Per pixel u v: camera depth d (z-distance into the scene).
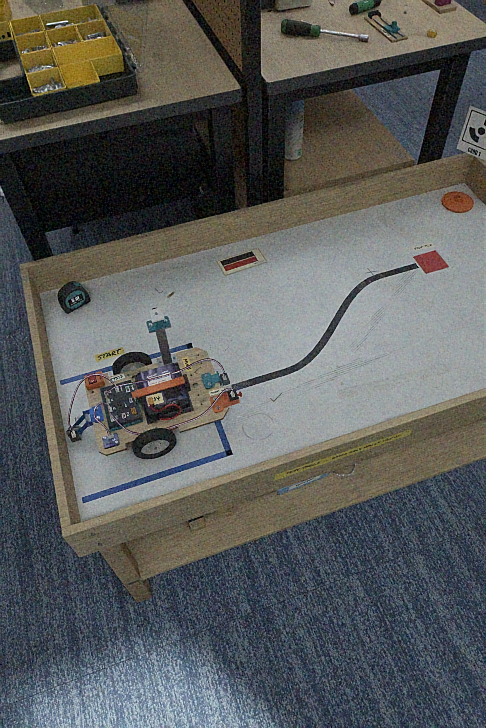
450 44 1.435
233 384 1.303
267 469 1.075
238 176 2.380
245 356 1.350
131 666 1.435
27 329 2.105
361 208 1.647
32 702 1.396
